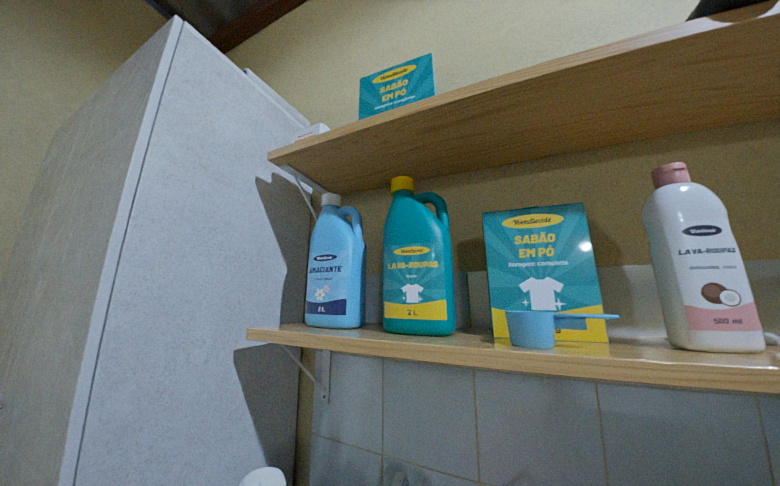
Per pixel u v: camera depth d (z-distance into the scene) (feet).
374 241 2.181
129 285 1.196
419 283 1.342
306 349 2.257
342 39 2.965
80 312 1.139
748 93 1.076
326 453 1.963
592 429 1.319
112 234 1.159
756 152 1.236
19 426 1.247
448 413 1.650
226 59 1.787
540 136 1.487
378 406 1.864
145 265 1.263
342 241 1.645
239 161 1.828
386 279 1.446
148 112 1.328
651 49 0.922
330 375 2.093
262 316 1.895
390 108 1.942
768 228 1.165
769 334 0.940
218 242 1.633
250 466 1.678
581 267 1.173
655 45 0.905
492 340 1.164
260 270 1.917
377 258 2.134
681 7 1.514
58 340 1.205
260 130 2.030
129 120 1.407
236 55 4.117
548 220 1.271
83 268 1.239
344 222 1.756
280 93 3.287
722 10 0.846
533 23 1.952
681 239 0.924
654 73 1.024
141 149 1.289
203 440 1.428
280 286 2.085
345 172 1.977
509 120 1.362
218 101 1.708
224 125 1.738
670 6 1.544
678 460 1.146
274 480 1.414
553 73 1.061
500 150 1.643
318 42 3.166
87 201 1.445
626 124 1.347
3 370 1.607
